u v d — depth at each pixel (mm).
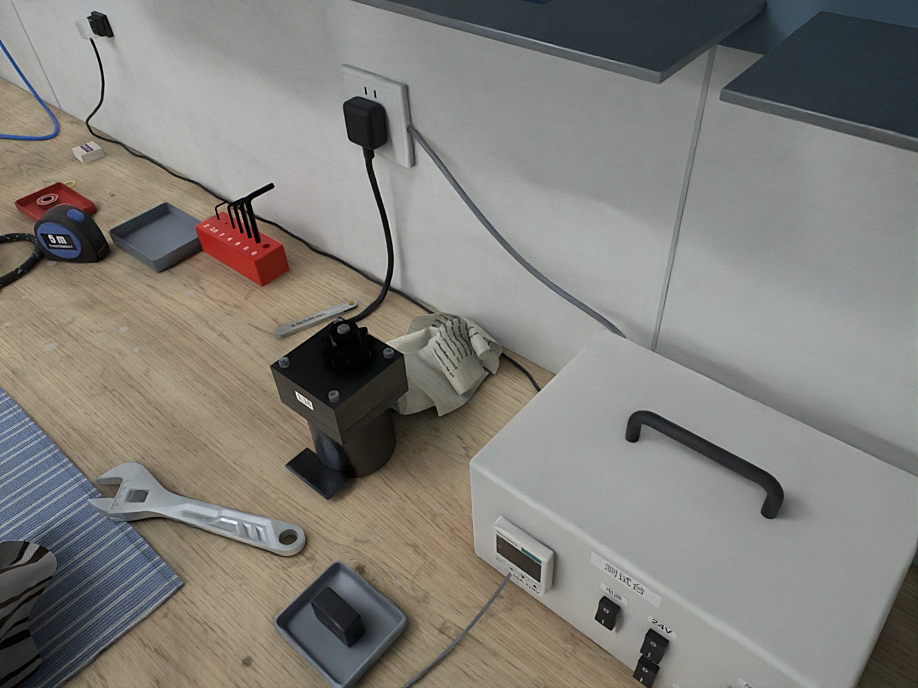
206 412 725
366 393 587
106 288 881
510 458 505
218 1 776
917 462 524
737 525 459
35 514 641
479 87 599
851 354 510
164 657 546
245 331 812
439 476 655
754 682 421
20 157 1134
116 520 629
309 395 579
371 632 550
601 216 590
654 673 483
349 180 801
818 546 446
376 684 524
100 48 1029
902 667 518
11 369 784
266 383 751
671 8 405
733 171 491
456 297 791
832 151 441
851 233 462
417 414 711
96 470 678
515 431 523
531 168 611
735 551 446
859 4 380
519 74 565
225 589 584
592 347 583
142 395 747
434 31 598
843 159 440
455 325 716
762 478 447
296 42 727
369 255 862
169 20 864
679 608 429
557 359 734
